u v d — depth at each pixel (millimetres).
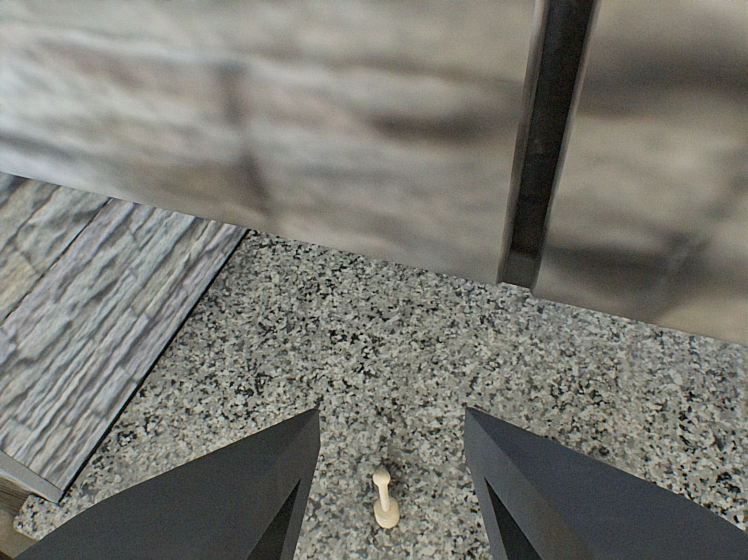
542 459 105
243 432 622
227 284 723
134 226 578
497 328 665
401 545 553
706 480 564
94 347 579
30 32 88
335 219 99
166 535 79
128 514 84
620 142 70
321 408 630
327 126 84
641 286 88
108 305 579
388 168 86
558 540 84
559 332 657
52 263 507
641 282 87
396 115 78
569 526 80
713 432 587
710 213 74
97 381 598
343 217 98
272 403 637
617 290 90
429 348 658
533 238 97
